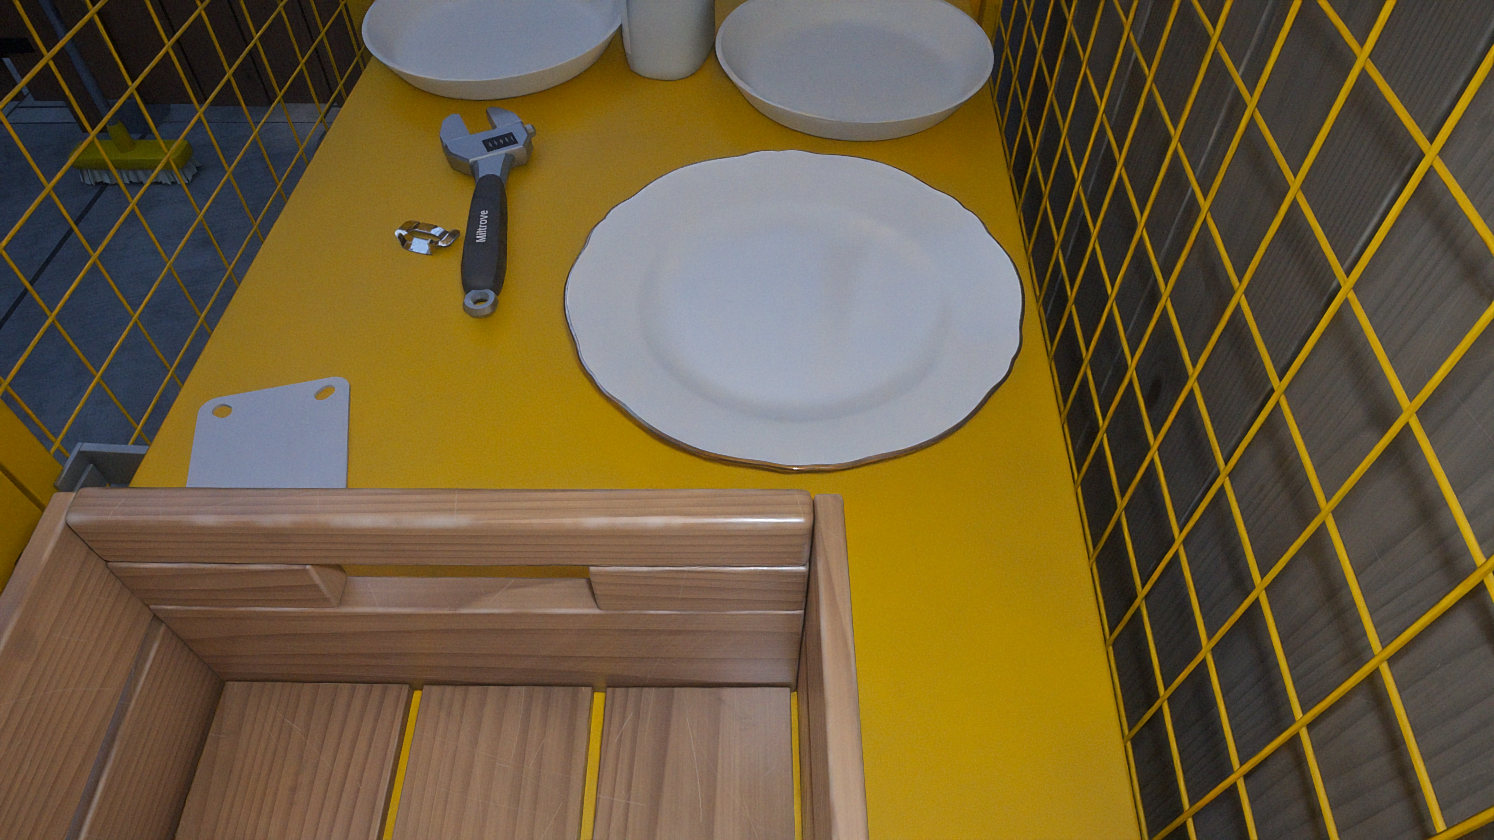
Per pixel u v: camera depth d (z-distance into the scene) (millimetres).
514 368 538
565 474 491
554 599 358
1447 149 314
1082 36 738
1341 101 284
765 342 542
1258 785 380
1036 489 486
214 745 388
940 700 414
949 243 577
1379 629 343
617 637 372
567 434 508
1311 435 396
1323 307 396
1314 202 402
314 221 622
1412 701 288
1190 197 535
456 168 645
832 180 615
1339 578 371
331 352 546
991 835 378
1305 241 409
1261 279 447
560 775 382
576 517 309
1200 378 512
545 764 385
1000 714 410
